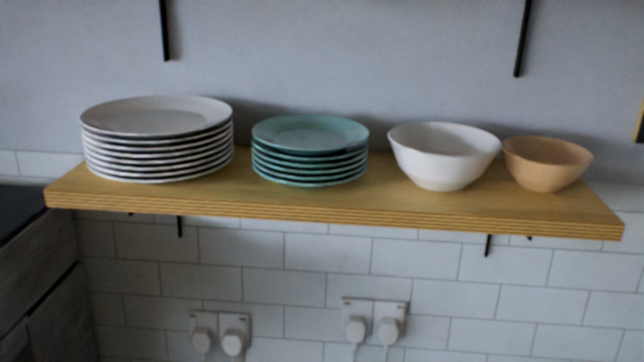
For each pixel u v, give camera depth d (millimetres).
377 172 762
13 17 803
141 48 807
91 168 692
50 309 832
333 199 672
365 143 720
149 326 1000
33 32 809
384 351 955
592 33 752
